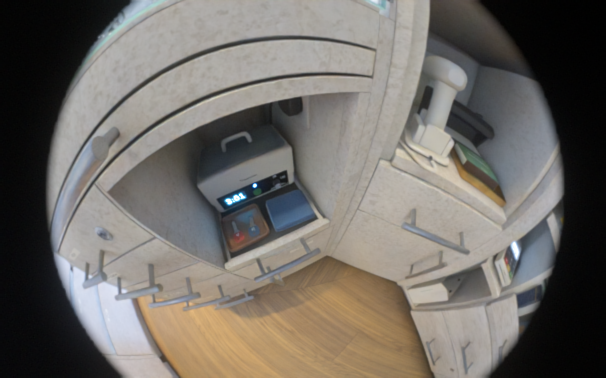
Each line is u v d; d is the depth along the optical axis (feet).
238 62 0.174
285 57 0.204
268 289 1.819
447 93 0.339
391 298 1.617
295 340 1.335
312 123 0.665
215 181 0.780
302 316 1.573
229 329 1.352
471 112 0.467
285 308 1.647
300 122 0.747
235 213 0.983
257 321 1.495
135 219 0.233
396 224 0.814
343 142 0.523
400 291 1.660
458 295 0.716
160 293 0.591
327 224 0.972
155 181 0.390
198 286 0.771
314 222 0.987
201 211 0.790
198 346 1.017
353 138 0.478
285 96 0.272
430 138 0.488
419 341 1.006
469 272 0.883
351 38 0.204
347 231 1.175
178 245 0.422
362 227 1.026
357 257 1.506
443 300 0.811
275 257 0.972
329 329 1.433
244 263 0.803
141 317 0.892
